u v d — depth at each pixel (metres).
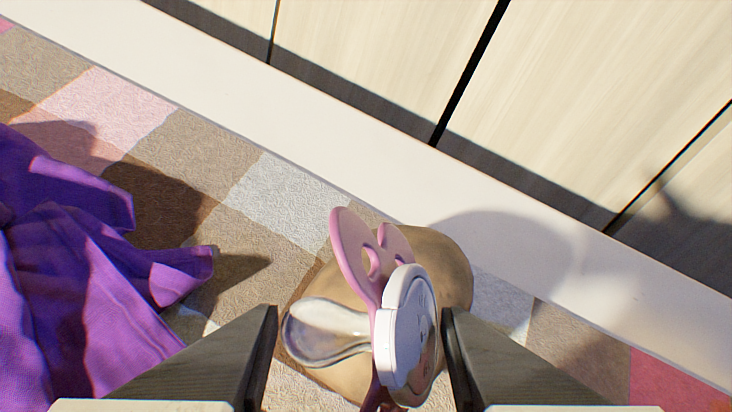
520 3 0.328
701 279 0.400
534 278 0.290
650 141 0.350
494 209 0.316
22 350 0.179
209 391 0.095
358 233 0.117
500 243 0.300
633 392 0.256
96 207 0.231
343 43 0.393
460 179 0.325
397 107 0.410
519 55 0.349
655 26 0.306
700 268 0.394
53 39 0.310
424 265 0.210
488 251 0.293
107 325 0.200
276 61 0.427
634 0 0.302
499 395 0.095
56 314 0.196
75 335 0.196
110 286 0.206
